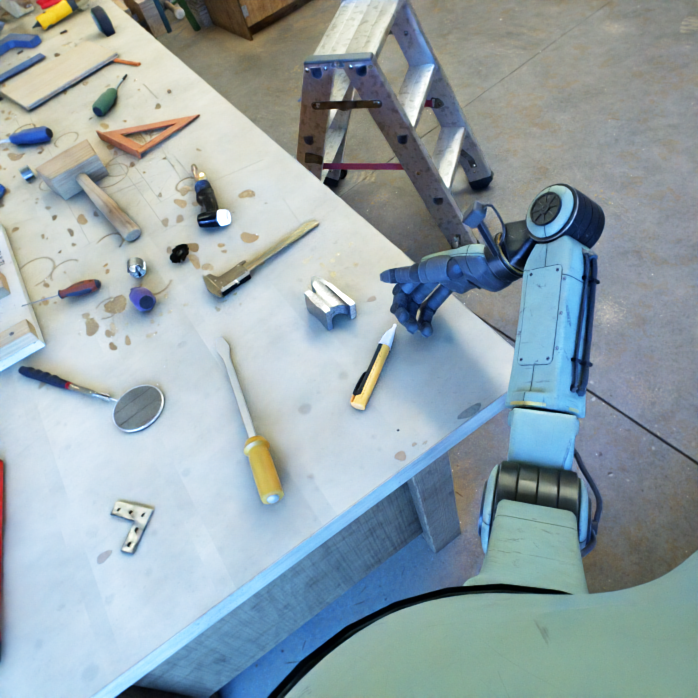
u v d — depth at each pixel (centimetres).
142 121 140.1
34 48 180.7
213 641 113.2
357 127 272.4
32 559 76.3
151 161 128.4
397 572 149.4
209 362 90.6
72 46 175.8
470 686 8.7
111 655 67.0
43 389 94.0
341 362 85.6
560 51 277.3
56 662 67.8
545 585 34.0
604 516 147.8
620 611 9.7
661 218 203.1
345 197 243.5
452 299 88.7
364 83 161.4
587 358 61.3
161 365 92.1
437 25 315.4
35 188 131.3
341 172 247.0
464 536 151.6
